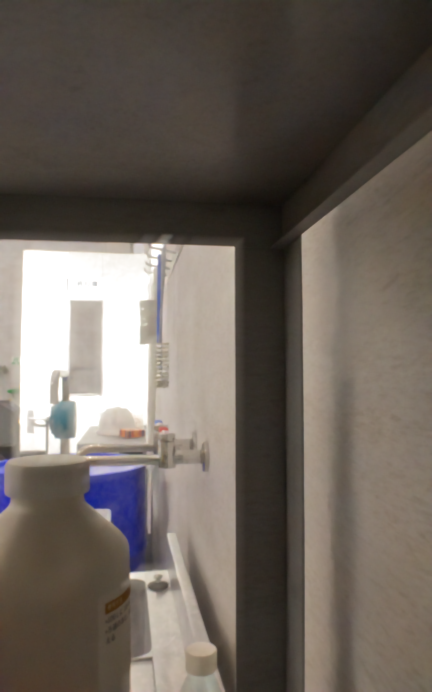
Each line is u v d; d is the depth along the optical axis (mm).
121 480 2007
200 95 258
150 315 1824
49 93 254
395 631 314
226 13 197
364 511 358
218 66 233
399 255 314
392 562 319
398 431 314
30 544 271
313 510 457
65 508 291
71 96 257
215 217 421
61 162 339
